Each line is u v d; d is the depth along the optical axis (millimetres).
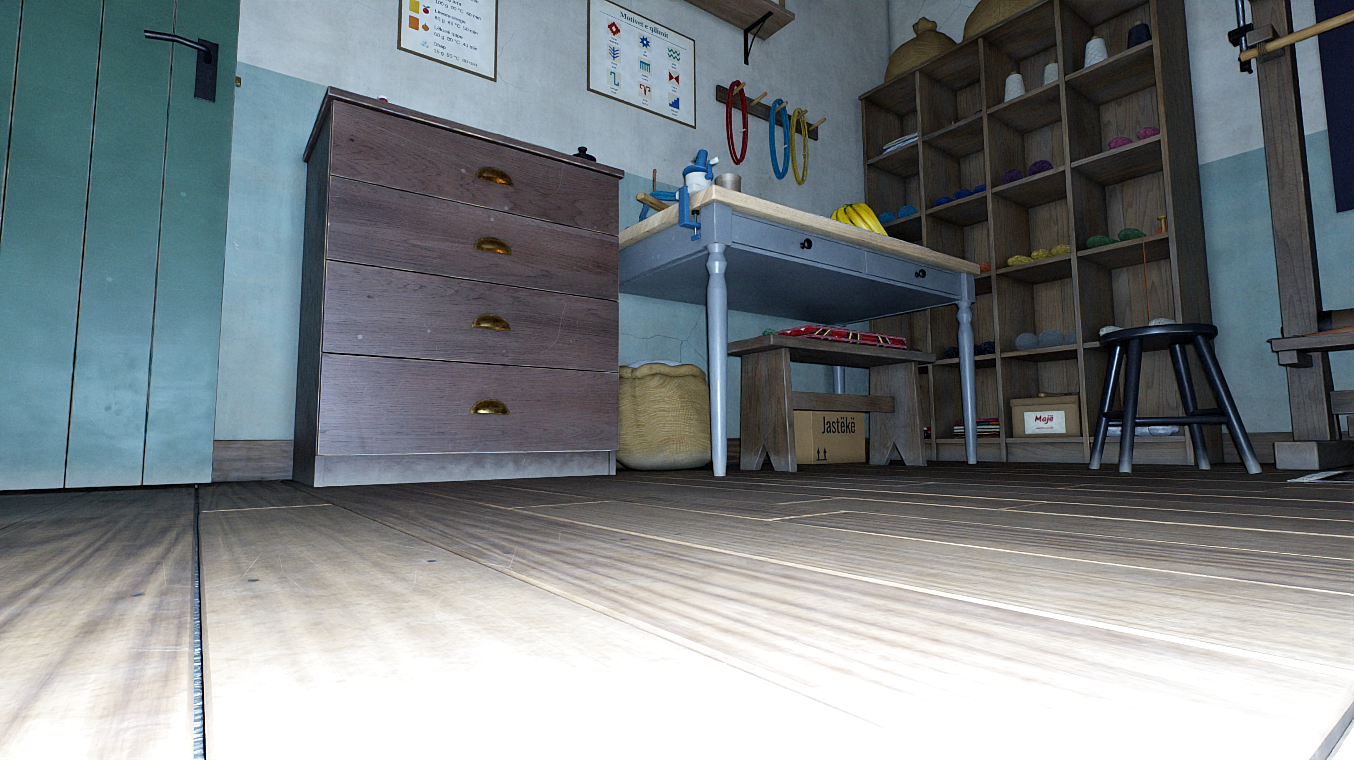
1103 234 2702
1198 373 2295
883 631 308
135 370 1435
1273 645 281
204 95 1552
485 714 218
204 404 1508
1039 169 2695
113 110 1447
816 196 3193
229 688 243
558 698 231
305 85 1866
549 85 2346
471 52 2174
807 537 613
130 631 321
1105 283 2672
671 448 2121
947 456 2929
